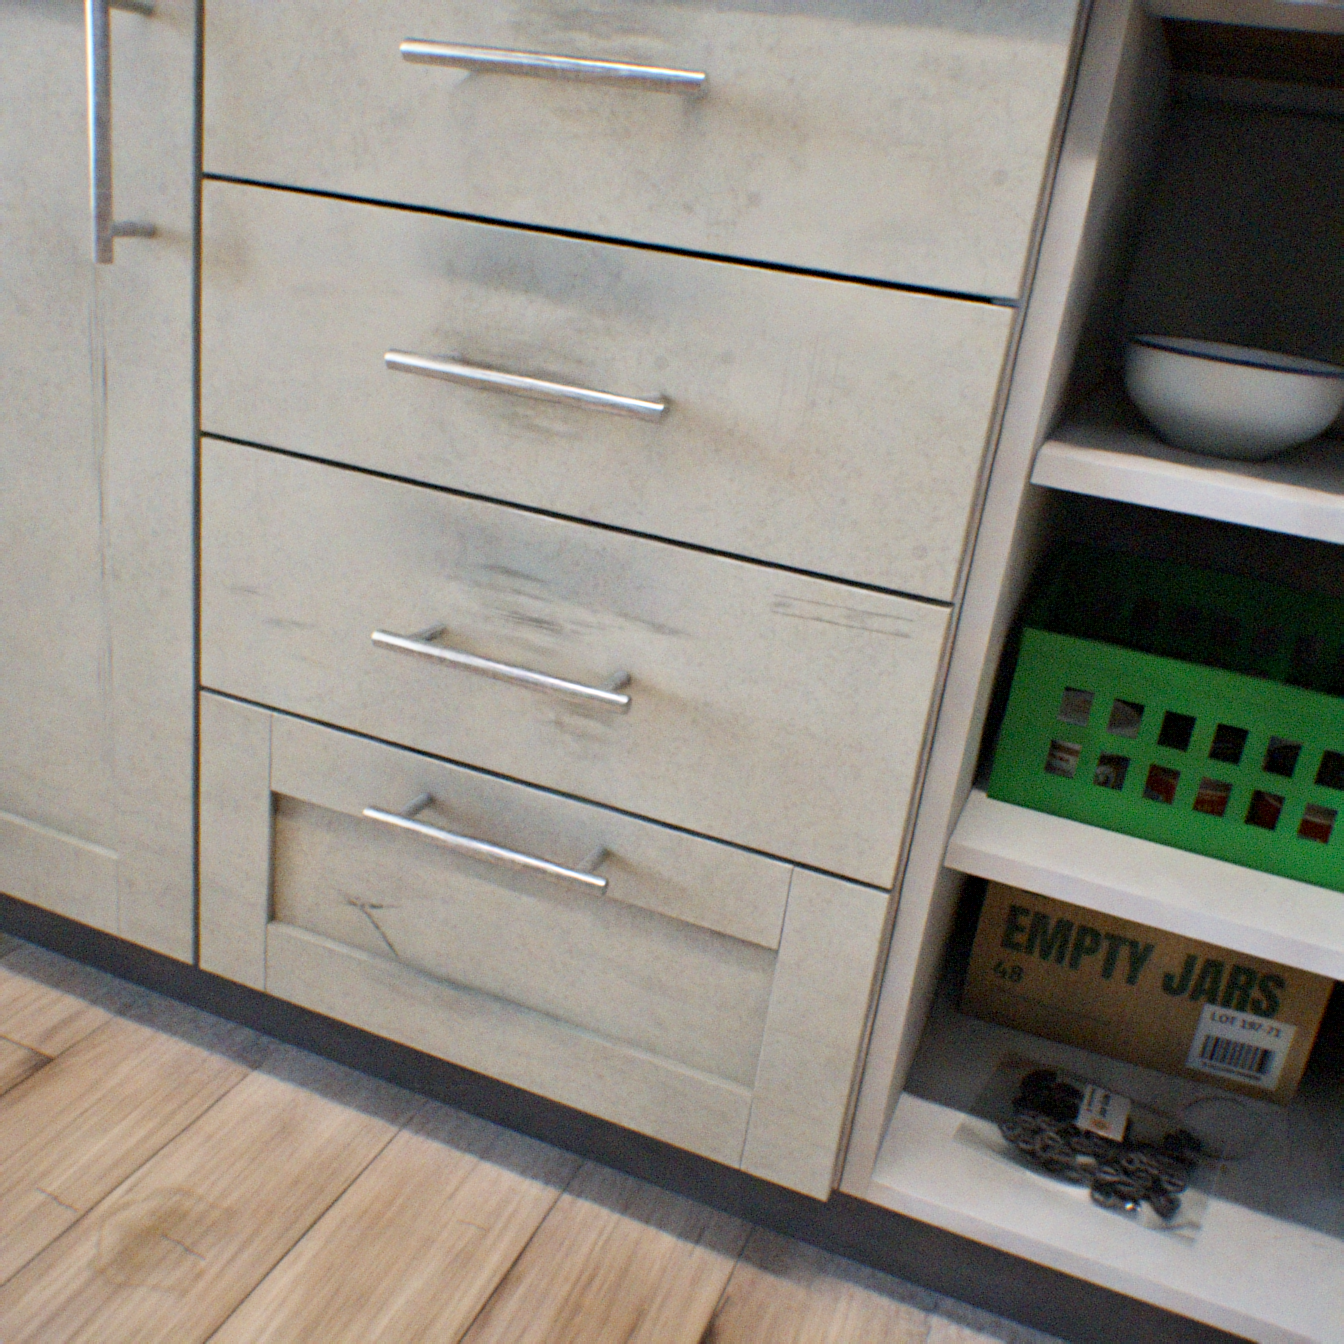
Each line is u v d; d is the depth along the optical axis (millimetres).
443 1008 913
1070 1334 890
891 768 744
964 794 828
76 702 966
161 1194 909
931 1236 907
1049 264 658
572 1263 902
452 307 759
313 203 772
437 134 733
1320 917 756
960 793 797
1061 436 763
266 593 865
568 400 702
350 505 823
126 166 811
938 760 753
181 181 800
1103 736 812
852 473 704
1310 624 994
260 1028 1081
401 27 723
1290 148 1083
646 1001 860
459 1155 984
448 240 749
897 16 633
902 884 792
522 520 783
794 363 698
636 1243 926
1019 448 688
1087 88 630
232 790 925
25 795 1013
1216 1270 813
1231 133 1095
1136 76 729
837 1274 924
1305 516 668
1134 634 1042
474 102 720
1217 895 765
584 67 649
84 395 883
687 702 778
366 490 815
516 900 874
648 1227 942
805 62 654
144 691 928
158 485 872
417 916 908
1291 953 733
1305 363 805
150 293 831
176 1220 889
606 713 800
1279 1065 968
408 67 728
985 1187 857
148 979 1113
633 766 804
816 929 791
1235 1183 892
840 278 1240
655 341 722
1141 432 820
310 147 763
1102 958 981
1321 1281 816
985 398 669
